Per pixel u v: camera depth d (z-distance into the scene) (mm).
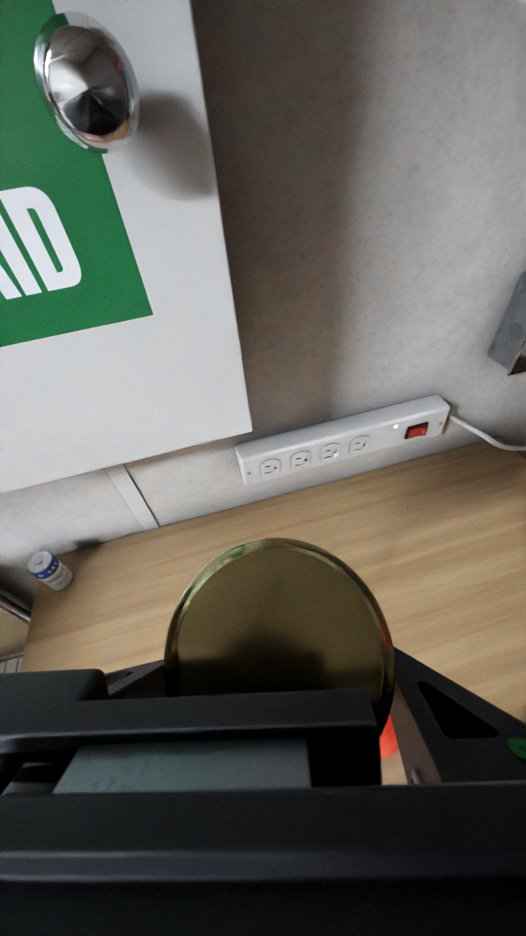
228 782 51
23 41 125
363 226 320
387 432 484
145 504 513
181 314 208
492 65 261
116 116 123
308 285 346
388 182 300
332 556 106
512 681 378
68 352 207
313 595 100
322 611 99
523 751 72
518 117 289
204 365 236
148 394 241
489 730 79
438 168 301
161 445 276
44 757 65
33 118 139
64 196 158
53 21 108
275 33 224
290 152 269
